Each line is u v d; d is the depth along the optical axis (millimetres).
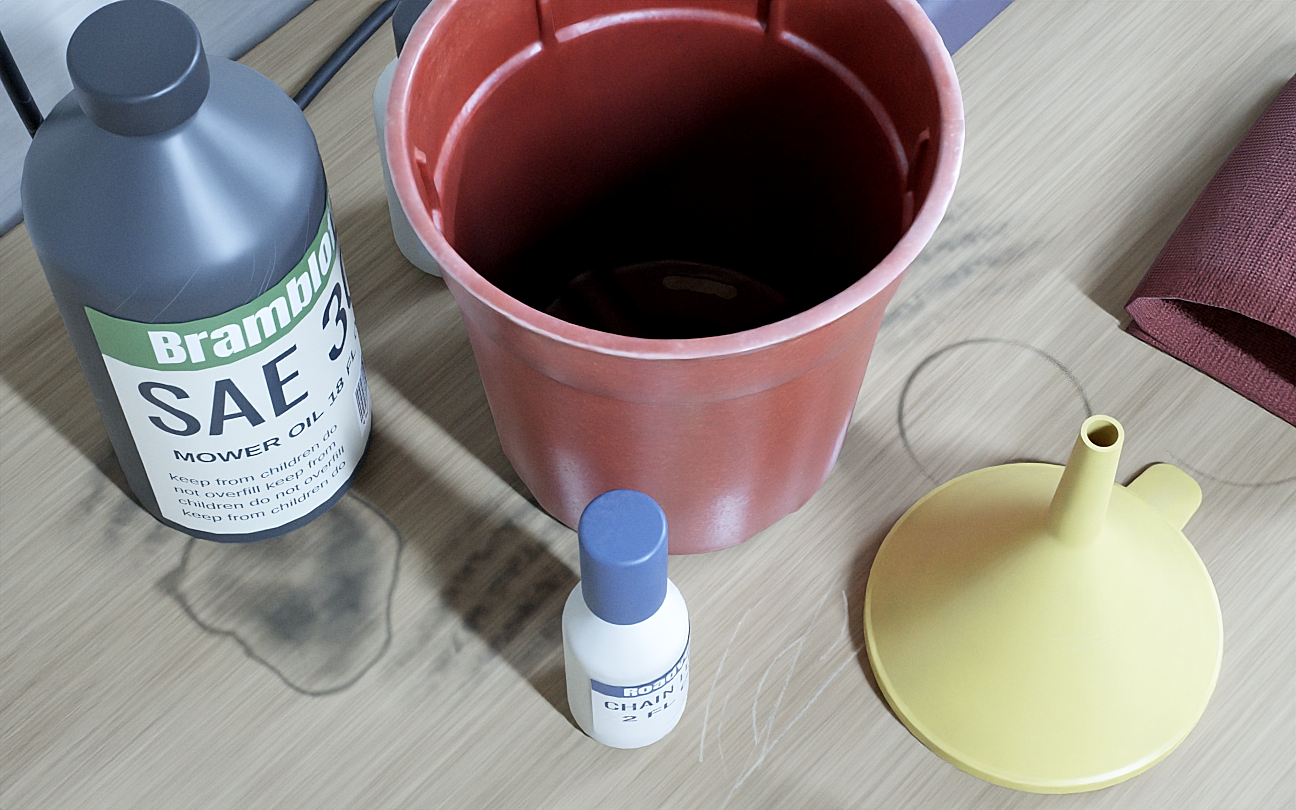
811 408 709
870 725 750
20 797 738
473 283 643
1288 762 743
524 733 749
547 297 825
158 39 630
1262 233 795
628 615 676
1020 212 852
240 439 724
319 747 747
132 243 649
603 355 635
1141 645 722
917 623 742
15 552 783
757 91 761
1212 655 751
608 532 654
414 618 770
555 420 707
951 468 798
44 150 665
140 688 757
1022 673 720
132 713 753
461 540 784
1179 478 793
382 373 818
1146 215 852
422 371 819
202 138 647
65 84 845
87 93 622
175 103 627
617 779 741
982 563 723
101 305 664
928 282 837
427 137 700
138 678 759
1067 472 677
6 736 749
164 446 727
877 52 712
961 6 859
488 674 759
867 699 754
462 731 749
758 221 809
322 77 879
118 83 622
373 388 815
